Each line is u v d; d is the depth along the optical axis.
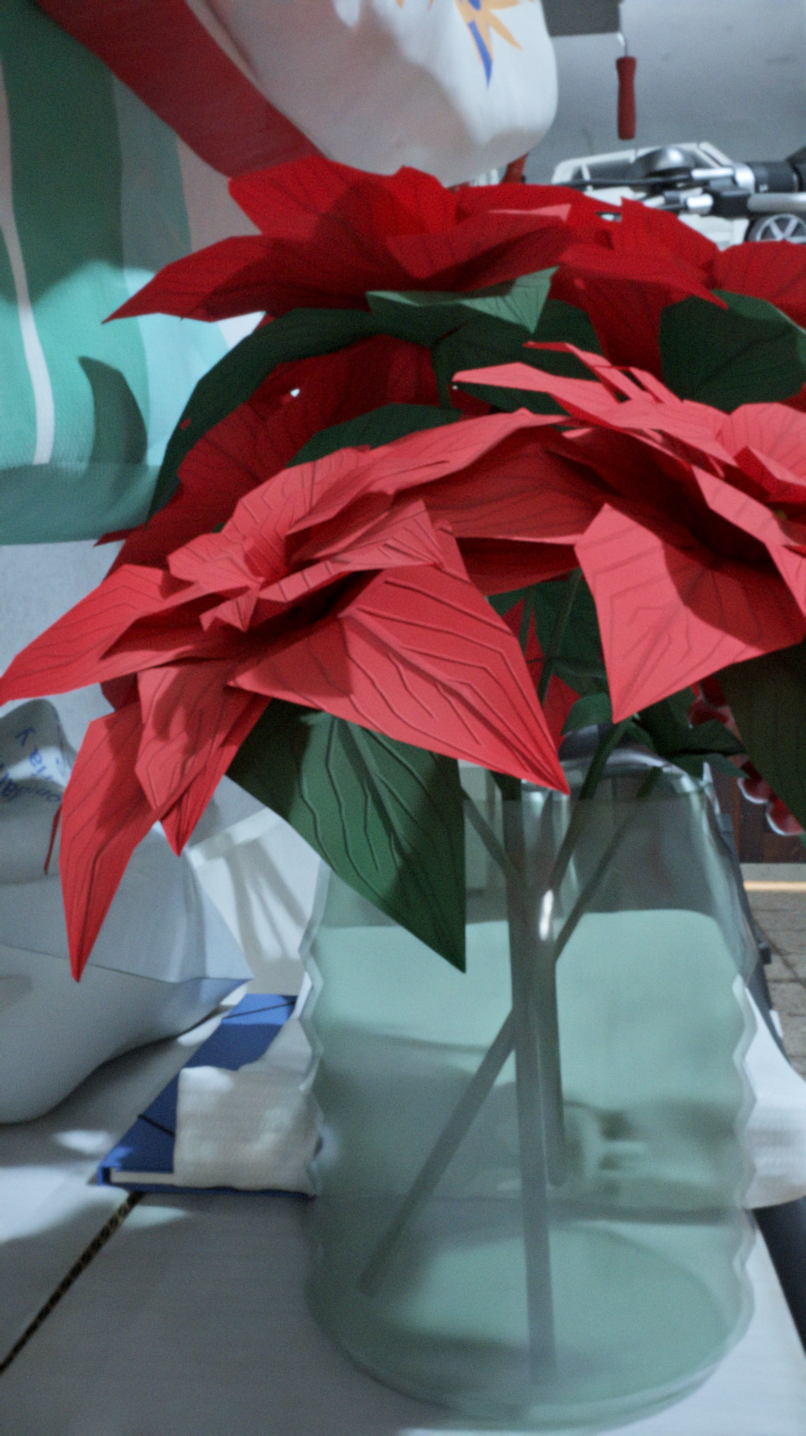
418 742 0.184
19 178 0.314
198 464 0.378
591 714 0.356
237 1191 0.388
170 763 0.209
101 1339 0.304
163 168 0.390
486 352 0.366
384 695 0.195
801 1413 0.271
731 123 5.017
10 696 0.249
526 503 0.230
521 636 0.398
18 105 0.313
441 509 0.233
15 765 0.453
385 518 0.226
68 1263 0.345
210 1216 0.376
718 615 0.204
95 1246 0.361
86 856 0.208
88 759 0.230
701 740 0.312
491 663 0.188
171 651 0.241
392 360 0.386
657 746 0.326
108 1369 0.291
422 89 0.440
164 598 0.258
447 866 0.204
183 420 0.349
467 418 0.403
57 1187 0.394
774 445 0.254
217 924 0.555
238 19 0.356
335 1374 0.287
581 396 0.236
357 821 0.212
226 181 0.437
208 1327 0.309
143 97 0.372
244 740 0.227
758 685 0.219
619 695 0.186
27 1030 0.415
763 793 0.321
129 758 0.224
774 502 0.242
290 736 0.222
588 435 0.272
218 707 0.216
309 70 0.383
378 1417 0.270
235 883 1.251
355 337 0.359
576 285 0.381
